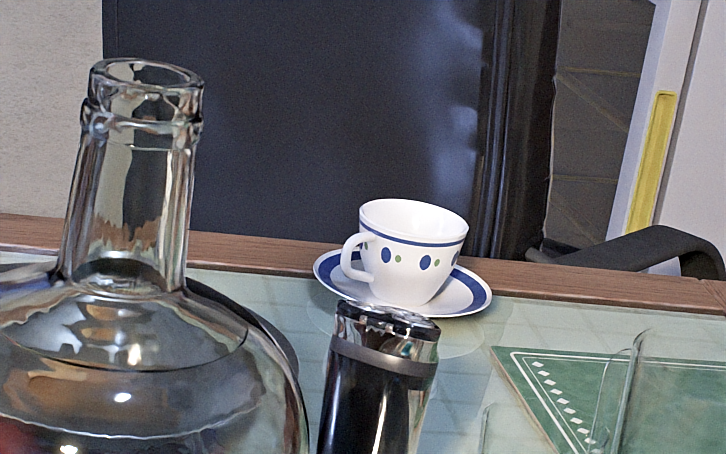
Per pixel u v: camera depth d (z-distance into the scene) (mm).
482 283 1443
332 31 1729
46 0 3251
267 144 1842
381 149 1746
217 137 1880
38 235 1429
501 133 1652
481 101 1651
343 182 1795
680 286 1560
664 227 1939
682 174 2414
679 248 1887
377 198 1771
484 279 1499
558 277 1532
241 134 1861
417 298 1398
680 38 2344
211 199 1906
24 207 3372
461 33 1635
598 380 1325
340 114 1764
